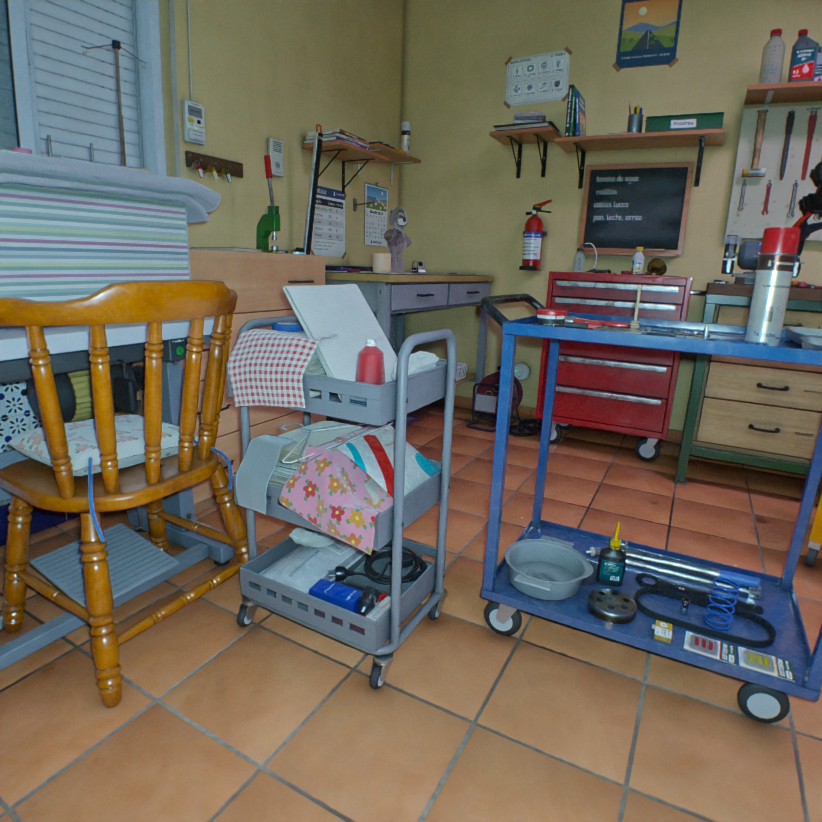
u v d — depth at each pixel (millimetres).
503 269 3244
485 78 3037
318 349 1117
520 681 1190
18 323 876
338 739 1024
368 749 1004
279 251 2208
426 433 2998
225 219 2264
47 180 1066
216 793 899
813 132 2331
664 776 954
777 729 1056
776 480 2445
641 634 1169
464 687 1169
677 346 966
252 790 909
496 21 2934
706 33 2474
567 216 2993
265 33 2272
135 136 1925
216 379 1215
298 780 933
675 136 2446
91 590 1042
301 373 1054
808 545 1682
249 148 2311
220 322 1176
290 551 1463
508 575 1394
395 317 3656
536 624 1391
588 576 1396
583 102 2705
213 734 1022
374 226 3262
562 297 2638
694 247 2718
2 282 1060
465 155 3199
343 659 1243
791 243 991
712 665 1058
